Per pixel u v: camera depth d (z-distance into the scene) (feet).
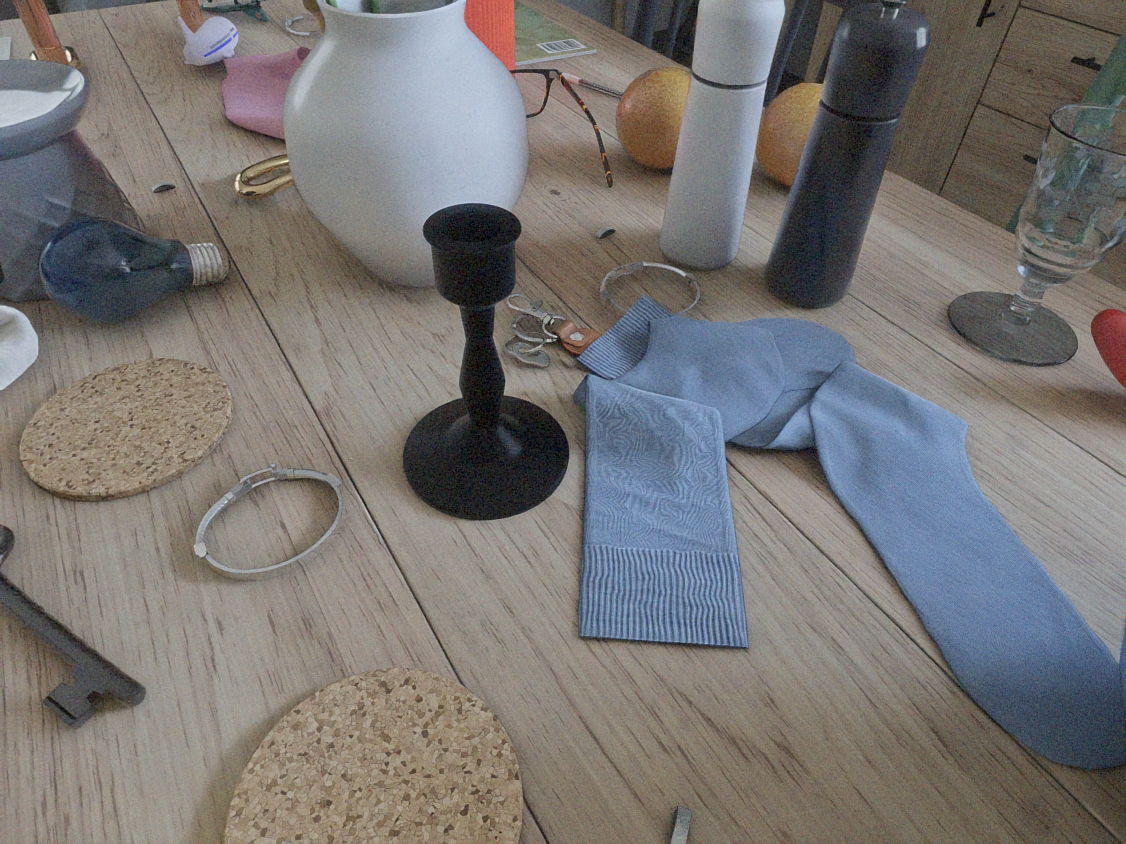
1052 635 1.005
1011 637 1.001
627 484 1.178
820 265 1.473
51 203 1.426
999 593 1.050
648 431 1.219
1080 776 0.879
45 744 0.874
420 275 1.518
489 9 2.017
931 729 0.915
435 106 1.259
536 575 1.060
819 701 0.937
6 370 1.291
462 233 0.972
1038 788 0.868
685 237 1.594
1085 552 1.116
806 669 0.968
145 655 0.957
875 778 0.871
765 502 1.169
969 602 1.038
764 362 1.371
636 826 0.827
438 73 1.264
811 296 1.521
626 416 1.238
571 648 0.980
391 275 1.530
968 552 1.100
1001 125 5.518
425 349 1.419
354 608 1.015
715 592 1.039
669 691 0.941
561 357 1.413
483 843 0.793
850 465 1.202
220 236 1.698
